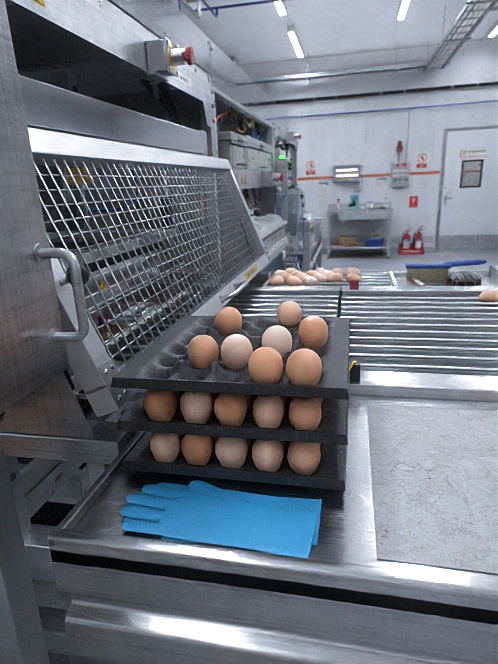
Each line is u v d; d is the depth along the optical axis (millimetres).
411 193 9069
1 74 479
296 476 592
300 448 595
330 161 9192
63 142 801
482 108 8416
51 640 859
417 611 452
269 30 7076
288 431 579
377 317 1310
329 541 520
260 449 605
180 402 621
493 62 8181
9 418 726
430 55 8335
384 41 7938
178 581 505
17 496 797
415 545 508
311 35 7413
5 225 487
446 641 456
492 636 443
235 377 617
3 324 488
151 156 1141
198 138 1666
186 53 1224
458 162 8740
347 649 505
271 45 7846
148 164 1134
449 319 1270
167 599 516
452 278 1659
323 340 697
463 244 9147
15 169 500
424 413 788
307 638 516
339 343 695
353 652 502
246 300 1562
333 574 460
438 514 553
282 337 656
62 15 883
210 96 1787
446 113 8550
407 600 451
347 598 465
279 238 2844
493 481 608
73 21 918
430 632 457
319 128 9054
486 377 871
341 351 662
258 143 2700
